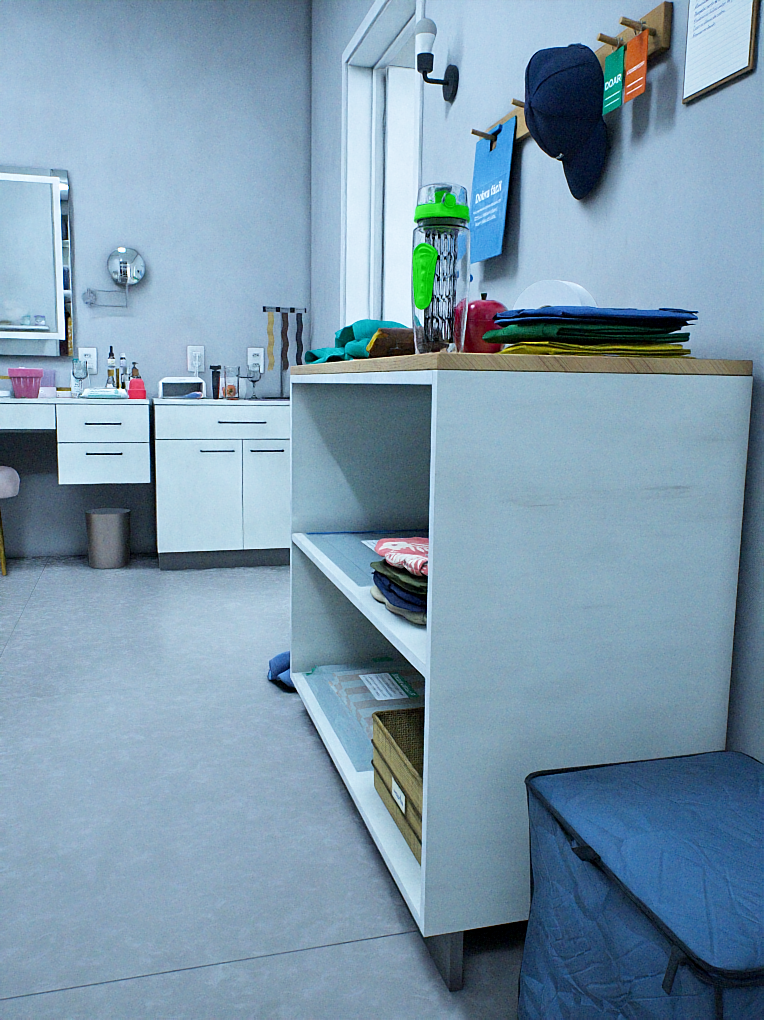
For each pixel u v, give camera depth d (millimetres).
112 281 4018
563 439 1128
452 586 1114
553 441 1124
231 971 1234
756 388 1207
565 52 1537
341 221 3544
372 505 2181
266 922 1347
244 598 3362
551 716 1181
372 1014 1154
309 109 4150
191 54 3974
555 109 1532
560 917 982
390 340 1472
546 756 1188
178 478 3747
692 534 1202
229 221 4122
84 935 1309
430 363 1092
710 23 1272
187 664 2569
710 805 971
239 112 4066
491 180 2008
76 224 3943
